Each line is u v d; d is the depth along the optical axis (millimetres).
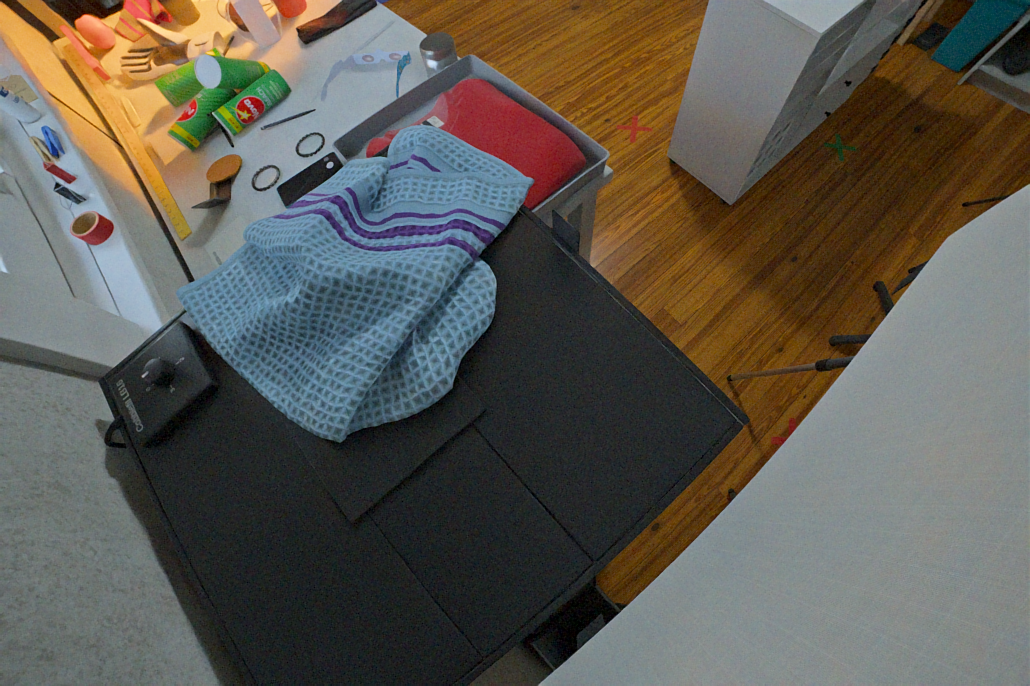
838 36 1061
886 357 258
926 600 94
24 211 591
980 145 1764
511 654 904
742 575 187
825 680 98
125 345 472
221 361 373
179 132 885
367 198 396
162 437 351
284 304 340
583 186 833
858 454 188
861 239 1630
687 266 1618
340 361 335
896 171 1732
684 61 1972
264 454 345
